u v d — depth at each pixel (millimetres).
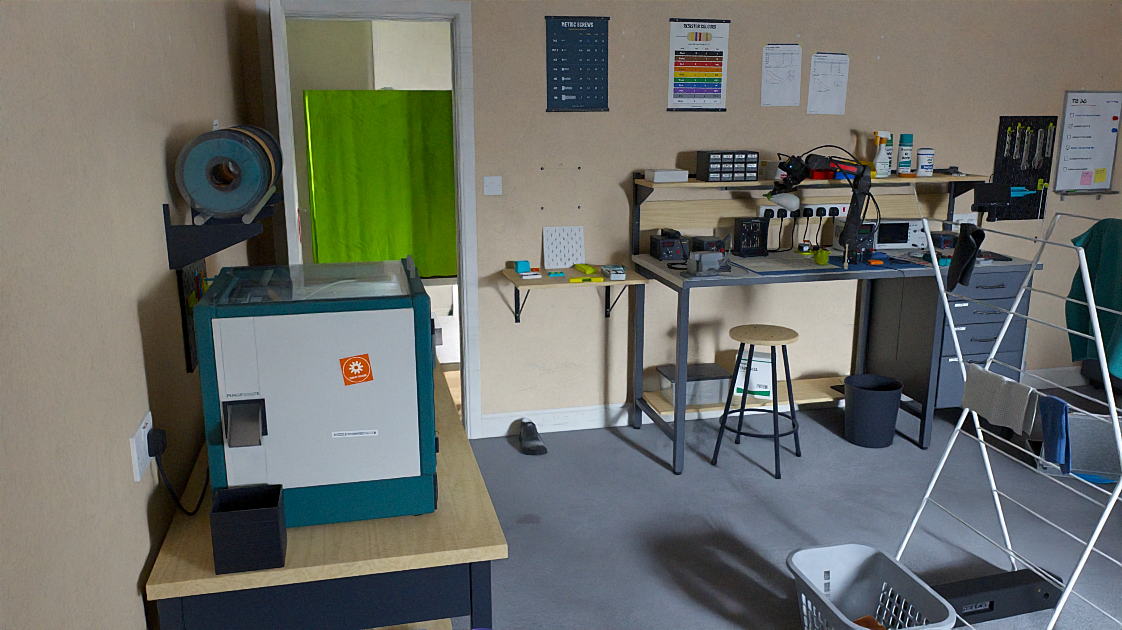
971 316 4156
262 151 2131
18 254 1119
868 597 2815
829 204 4527
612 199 4329
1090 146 4891
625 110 4241
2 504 1024
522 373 4429
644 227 4359
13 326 1089
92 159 1470
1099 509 3659
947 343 4160
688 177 4342
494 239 4237
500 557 1722
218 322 1631
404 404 1751
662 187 4049
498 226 4227
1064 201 4949
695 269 3762
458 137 4085
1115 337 2538
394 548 1702
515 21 4026
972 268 2517
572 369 4487
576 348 4466
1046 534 3448
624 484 3901
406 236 4677
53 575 1176
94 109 1498
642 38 4180
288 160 3217
